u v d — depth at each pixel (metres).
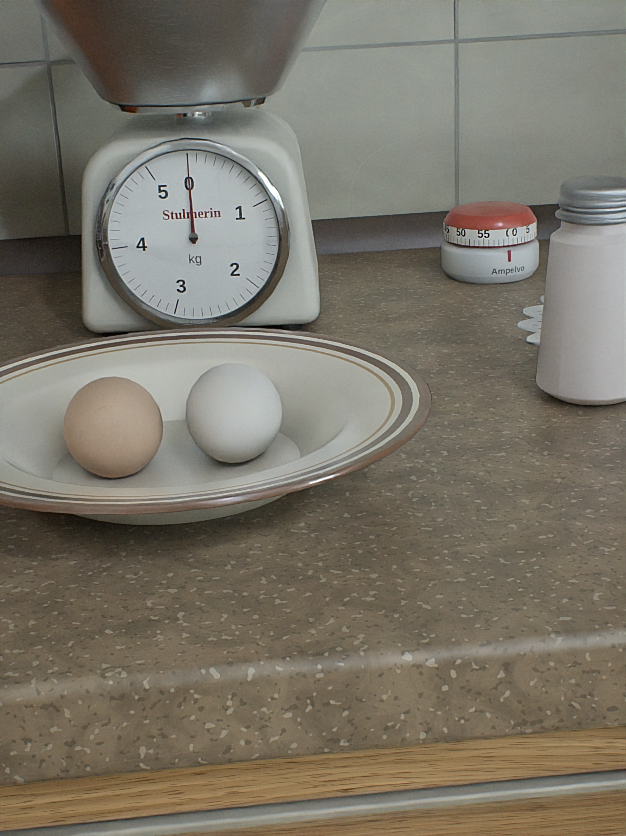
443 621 0.459
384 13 0.955
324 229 0.998
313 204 0.998
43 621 0.472
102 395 0.559
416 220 1.004
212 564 0.509
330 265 0.961
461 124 0.988
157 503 0.474
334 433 0.570
